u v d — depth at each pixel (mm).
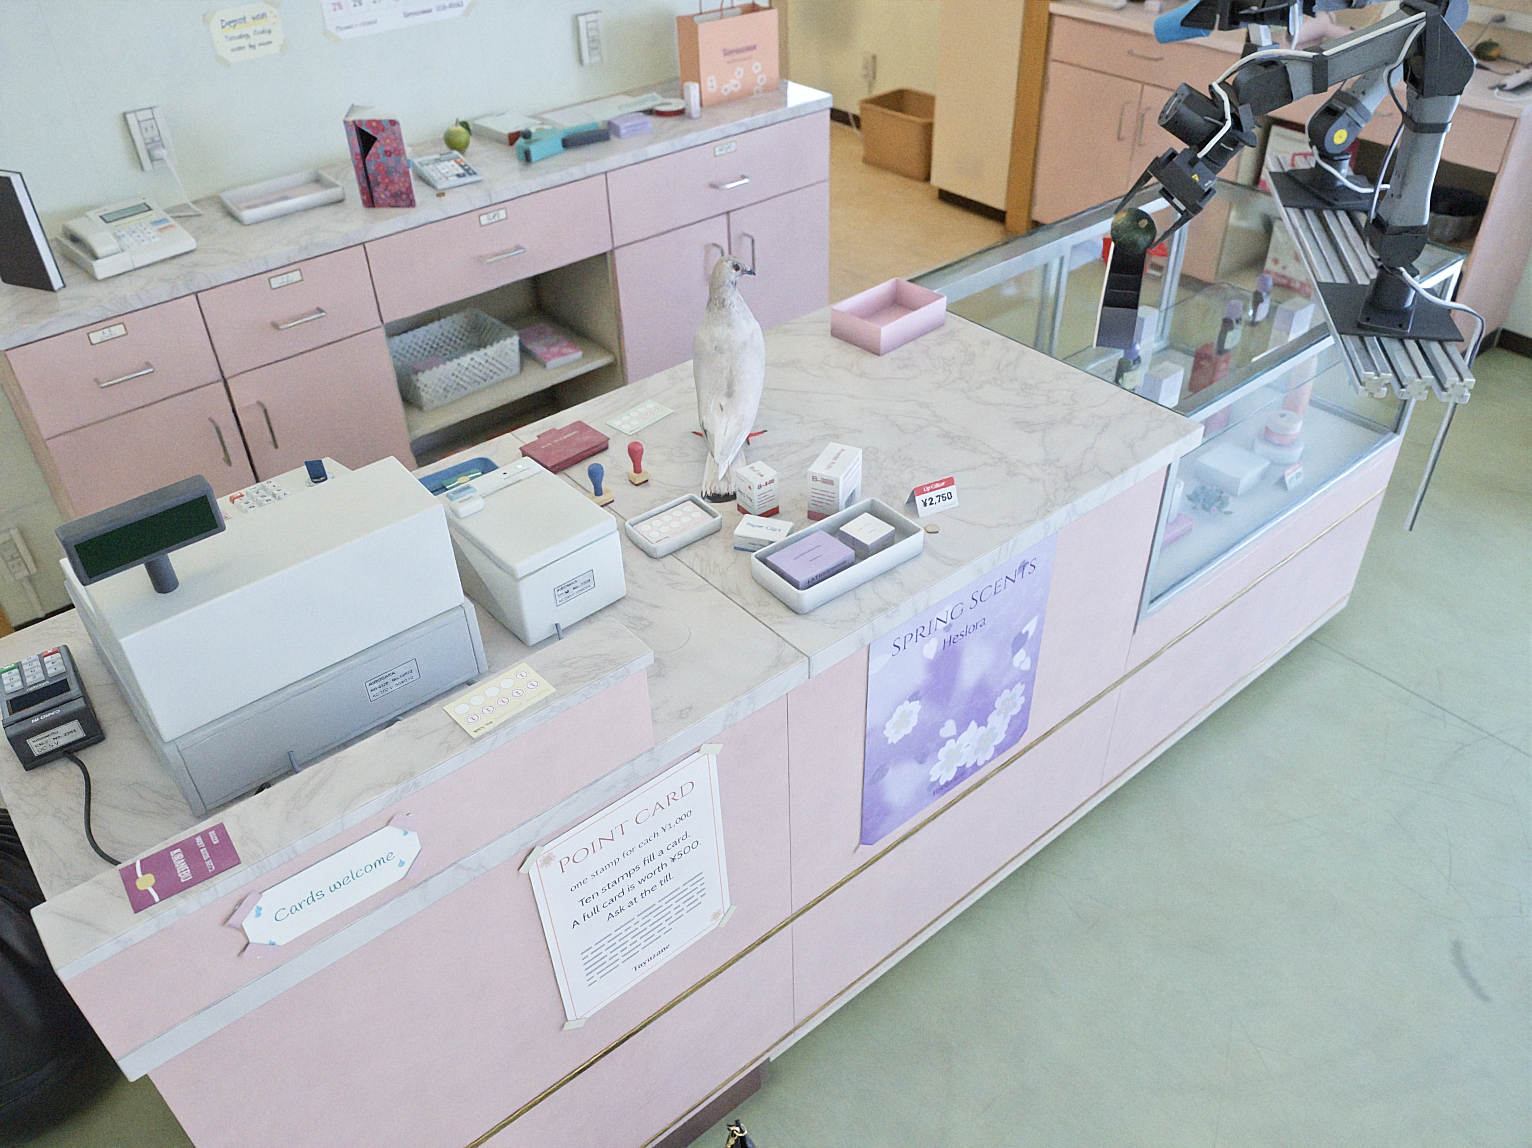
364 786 1041
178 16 2427
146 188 2540
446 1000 1283
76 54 2342
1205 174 1736
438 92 2857
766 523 1516
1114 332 1902
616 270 2924
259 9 2518
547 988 1392
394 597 1219
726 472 1619
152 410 2354
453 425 3310
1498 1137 1820
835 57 5614
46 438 2257
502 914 1276
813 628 1392
